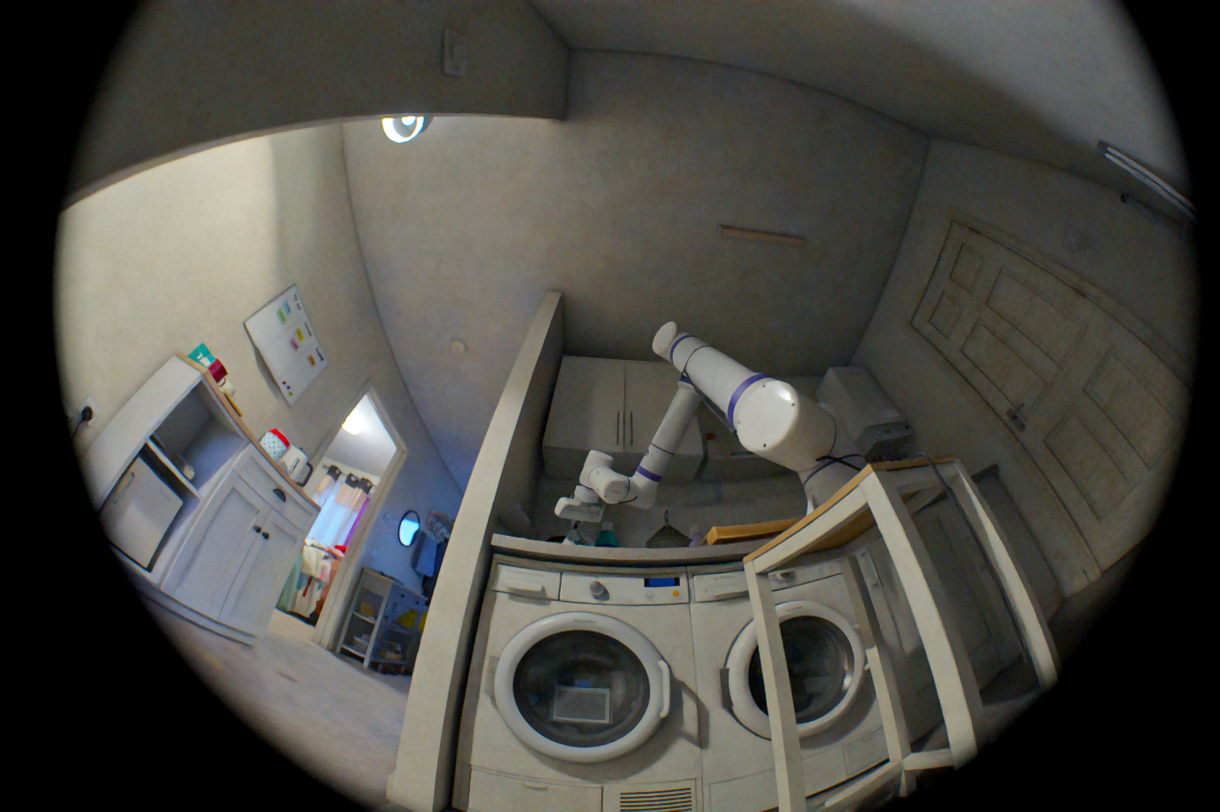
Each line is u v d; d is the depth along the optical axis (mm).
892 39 547
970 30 306
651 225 1860
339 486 3349
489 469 948
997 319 1051
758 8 660
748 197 1769
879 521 310
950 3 270
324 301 1558
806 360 2386
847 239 1878
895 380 1838
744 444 584
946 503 808
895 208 1751
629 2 758
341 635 921
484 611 583
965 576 504
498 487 910
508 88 761
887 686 219
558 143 1625
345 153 1545
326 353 1574
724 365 833
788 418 532
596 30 1066
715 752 258
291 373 1246
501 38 633
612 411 1667
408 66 349
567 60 1395
